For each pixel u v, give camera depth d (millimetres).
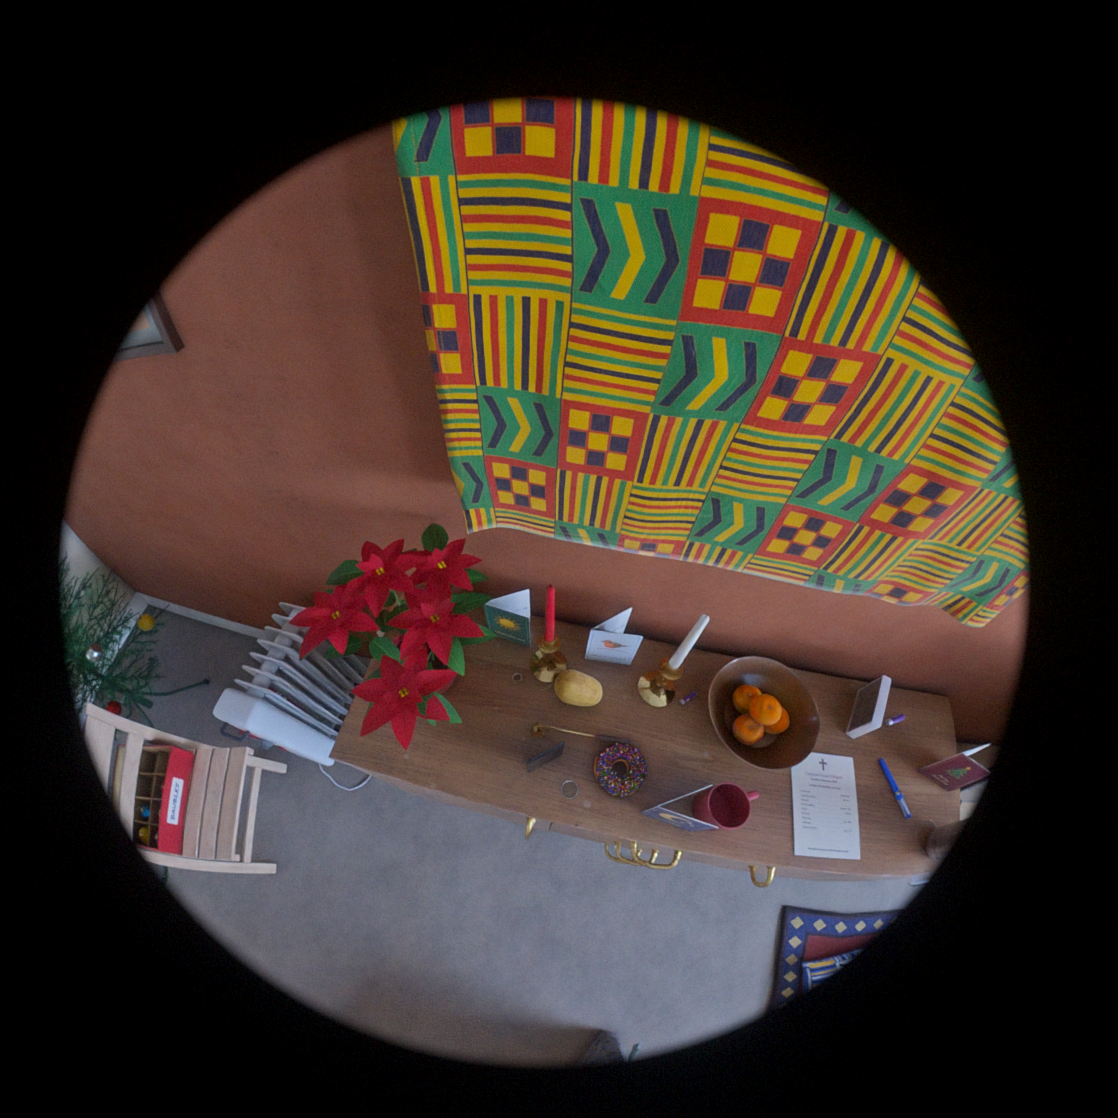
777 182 249
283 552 1110
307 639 669
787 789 813
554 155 271
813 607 786
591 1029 1113
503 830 1463
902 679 925
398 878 1367
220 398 677
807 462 448
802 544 546
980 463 373
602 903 1333
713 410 422
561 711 907
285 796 1502
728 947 1242
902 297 285
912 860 713
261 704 1085
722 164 251
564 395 447
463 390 465
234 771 1140
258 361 596
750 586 780
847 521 496
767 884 814
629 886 1361
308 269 464
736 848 756
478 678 947
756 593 793
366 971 1197
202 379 646
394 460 720
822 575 584
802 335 339
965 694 915
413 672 657
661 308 354
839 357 345
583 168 276
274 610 1527
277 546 1089
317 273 467
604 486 542
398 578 730
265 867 1315
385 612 857
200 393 674
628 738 876
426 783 825
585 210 302
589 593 928
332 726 1544
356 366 574
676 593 853
